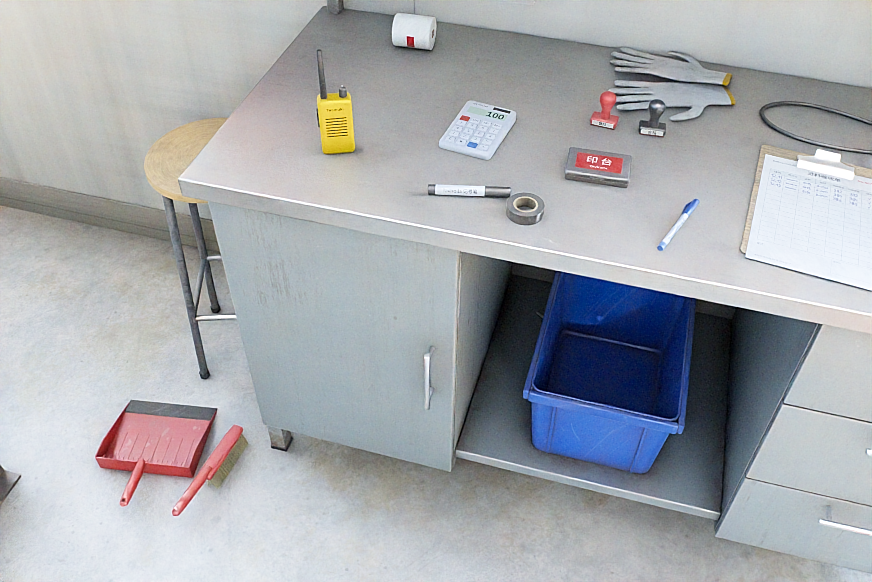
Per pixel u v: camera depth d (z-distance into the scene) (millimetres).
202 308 2437
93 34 2147
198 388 2226
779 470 1574
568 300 2055
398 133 1521
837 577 1855
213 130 1958
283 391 1867
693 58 1708
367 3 1864
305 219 1402
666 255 1294
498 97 1611
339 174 1433
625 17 1718
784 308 1244
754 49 1686
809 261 1282
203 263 2244
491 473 2048
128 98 2271
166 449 2082
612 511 1975
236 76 2113
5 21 2199
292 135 1514
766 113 1583
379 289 1534
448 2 1807
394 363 1678
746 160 1474
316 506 1978
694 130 1539
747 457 1629
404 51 1734
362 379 1748
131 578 1842
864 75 1657
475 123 1517
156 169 1849
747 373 1810
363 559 1883
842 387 1378
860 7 1567
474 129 1506
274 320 1691
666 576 1858
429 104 1591
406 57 1716
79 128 2408
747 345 1878
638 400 1969
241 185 1409
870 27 1588
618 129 1538
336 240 1475
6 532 1916
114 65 2201
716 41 1698
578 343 2095
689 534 1933
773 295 1235
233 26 2008
